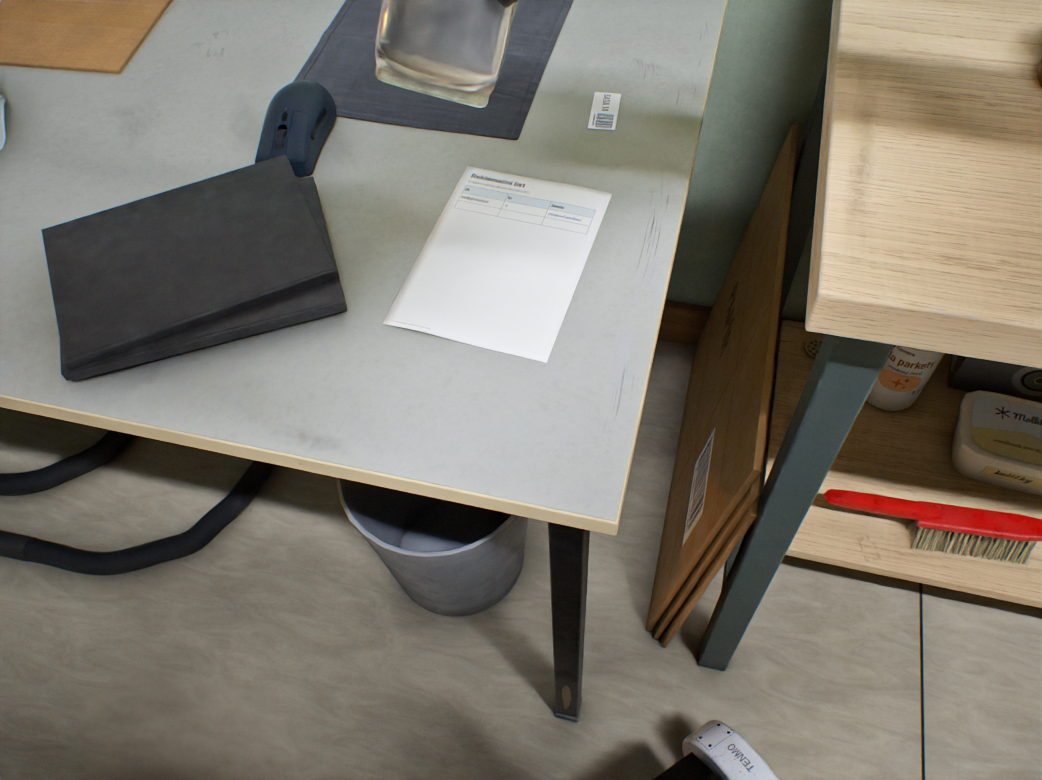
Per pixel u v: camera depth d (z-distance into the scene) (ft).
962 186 1.917
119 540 4.628
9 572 4.546
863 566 3.700
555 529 2.310
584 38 3.093
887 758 3.845
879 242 1.829
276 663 4.205
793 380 4.260
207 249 2.421
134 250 2.430
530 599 4.341
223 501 4.607
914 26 2.274
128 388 2.261
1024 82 2.120
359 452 2.117
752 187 4.208
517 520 3.647
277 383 2.250
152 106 2.963
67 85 3.053
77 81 3.065
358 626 4.296
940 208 1.880
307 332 2.347
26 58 3.138
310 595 4.402
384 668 4.169
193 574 4.496
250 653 4.239
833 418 2.249
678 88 2.903
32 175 2.776
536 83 2.945
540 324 2.329
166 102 2.973
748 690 4.039
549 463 2.077
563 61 3.018
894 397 4.029
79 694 4.158
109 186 2.730
